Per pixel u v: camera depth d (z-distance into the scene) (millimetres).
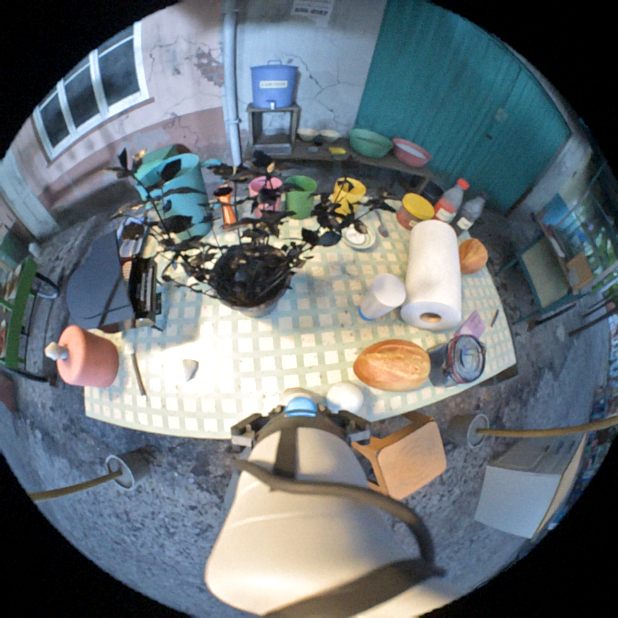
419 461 534
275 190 153
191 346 356
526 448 688
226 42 359
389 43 414
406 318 396
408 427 633
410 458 539
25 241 848
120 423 270
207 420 309
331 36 411
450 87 656
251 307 291
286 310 402
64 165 605
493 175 1477
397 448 556
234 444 161
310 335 388
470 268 456
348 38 416
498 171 1384
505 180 1486
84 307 211
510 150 1027
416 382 297
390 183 1786
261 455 90
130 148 924
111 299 226
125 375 312
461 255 472
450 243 360
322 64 660
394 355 312
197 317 379
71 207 1070
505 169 1313
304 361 369
